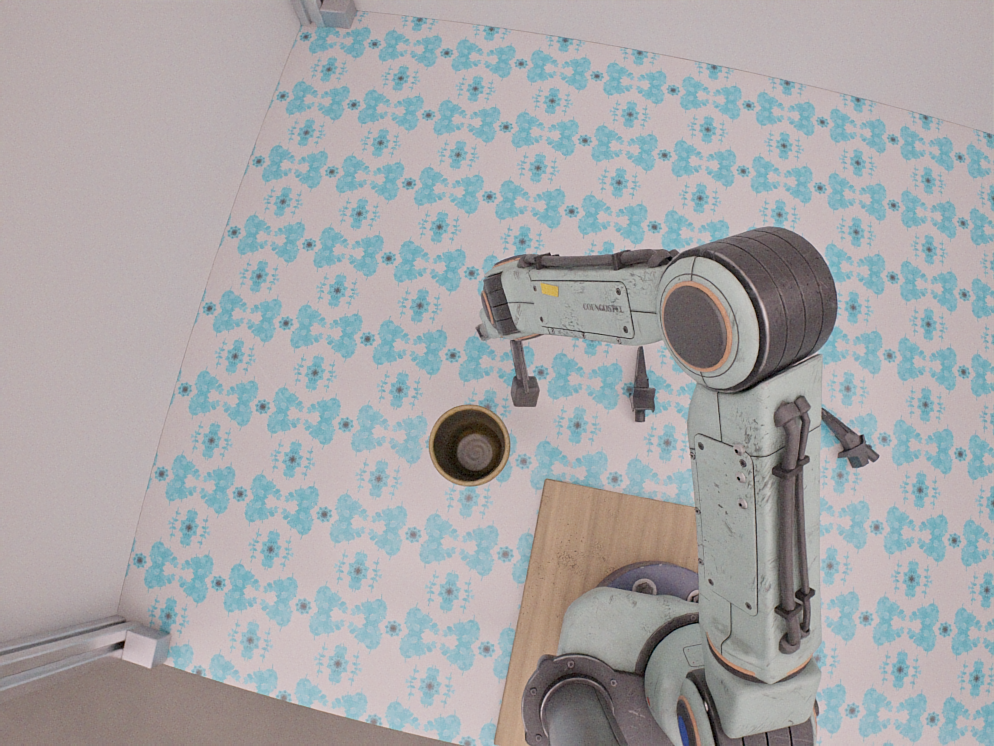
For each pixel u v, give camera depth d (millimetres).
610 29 824
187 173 687
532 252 785
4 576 501
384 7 861
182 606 694
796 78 831
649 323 321
